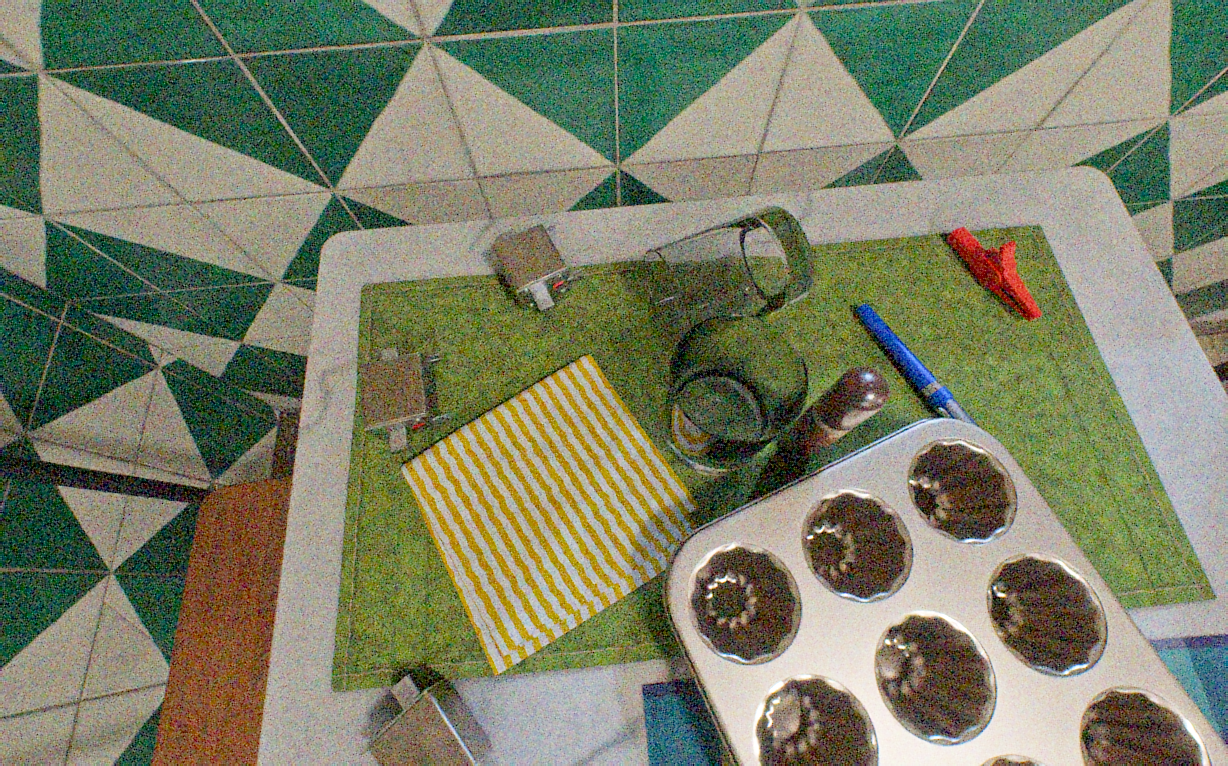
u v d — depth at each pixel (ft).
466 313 1.398
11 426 1.986
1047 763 0.886
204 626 2.022
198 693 1.941
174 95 1.434
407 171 1.761
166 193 1.750
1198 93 1.781
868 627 0.962
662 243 1.482
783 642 0.960
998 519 1.046
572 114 1.615
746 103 1.638
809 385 1.310
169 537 2.634
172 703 1.931
